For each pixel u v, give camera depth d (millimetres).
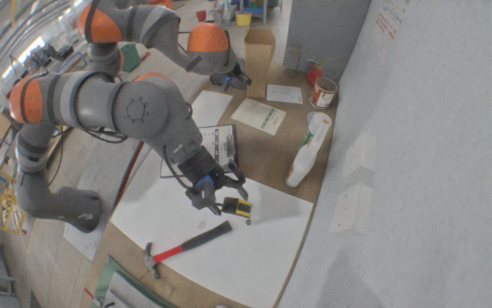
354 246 242
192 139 316
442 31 98
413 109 190
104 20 250
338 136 628
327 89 778
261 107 788
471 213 58
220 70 547
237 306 425
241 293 446
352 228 229
